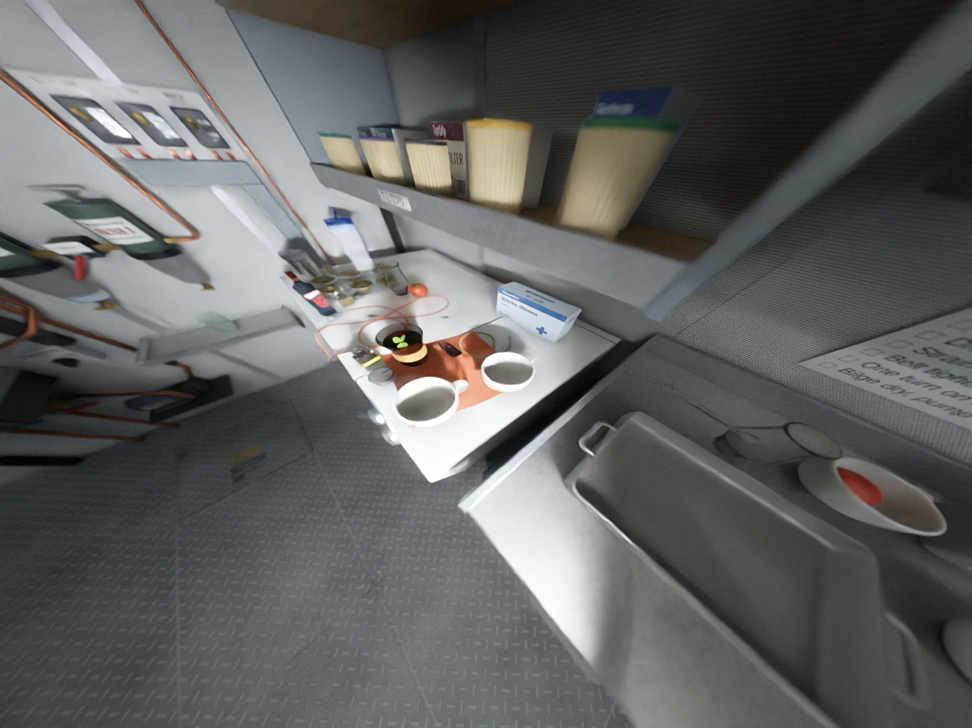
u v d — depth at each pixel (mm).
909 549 275
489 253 721
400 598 725
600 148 174
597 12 273
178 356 773
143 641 640
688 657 206
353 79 521
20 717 550
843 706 183
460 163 410
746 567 253
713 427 387
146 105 501
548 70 339
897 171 213
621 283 197
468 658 647
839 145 98
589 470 322
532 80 360
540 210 436
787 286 311
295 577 747
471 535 852
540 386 435
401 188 346
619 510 287
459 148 391
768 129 245
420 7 344
